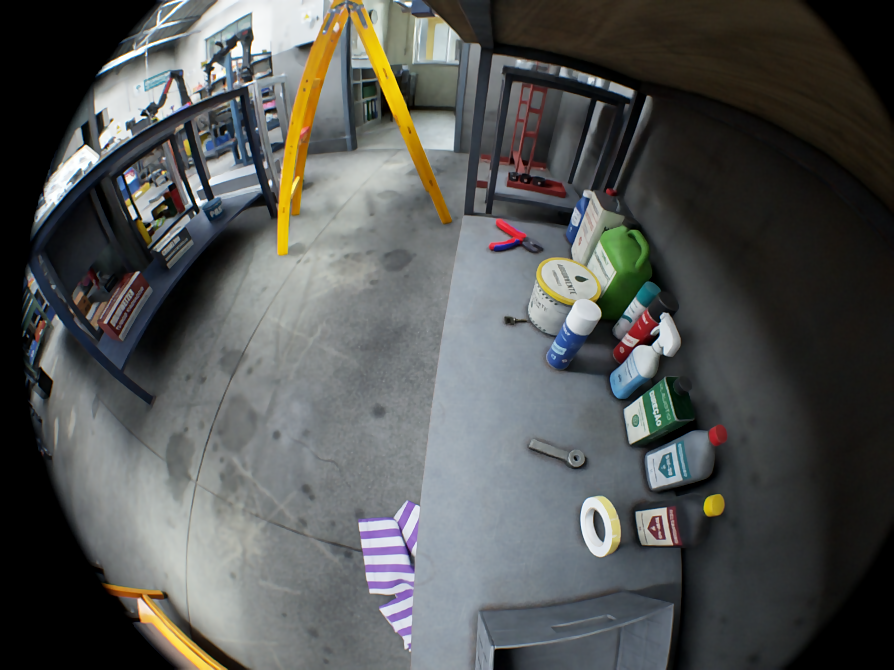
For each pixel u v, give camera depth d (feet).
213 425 1.860
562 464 1.705
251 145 2.976
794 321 0.923
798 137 0.527
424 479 1.556
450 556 1.261
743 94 0.605
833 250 0.592
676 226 2.122
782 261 1.004
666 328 1.568
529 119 6.300
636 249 2.176
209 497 1.402
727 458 1.288
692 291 1.930
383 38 8.910
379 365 2.651
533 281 2.850
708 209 1.671
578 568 1.238
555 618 0.864
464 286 2.680
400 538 1.612
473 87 5.608
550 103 5.851
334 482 1.875
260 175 3.480
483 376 2.085
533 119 6.289
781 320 1.028
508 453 1.729
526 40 1.466
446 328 2.333
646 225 2.634
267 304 2.939
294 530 1.532
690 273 1.956
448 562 1.234
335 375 2.507
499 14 0.824
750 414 1.189
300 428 2.105
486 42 1.490
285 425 2.087
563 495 1.565
